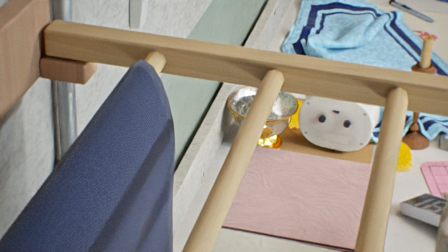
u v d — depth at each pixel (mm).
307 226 1314
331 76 714
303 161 1459
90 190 588
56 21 772
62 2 810
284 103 1541
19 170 818
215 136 1483
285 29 1936
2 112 718
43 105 848
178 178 1323
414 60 1825
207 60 734
